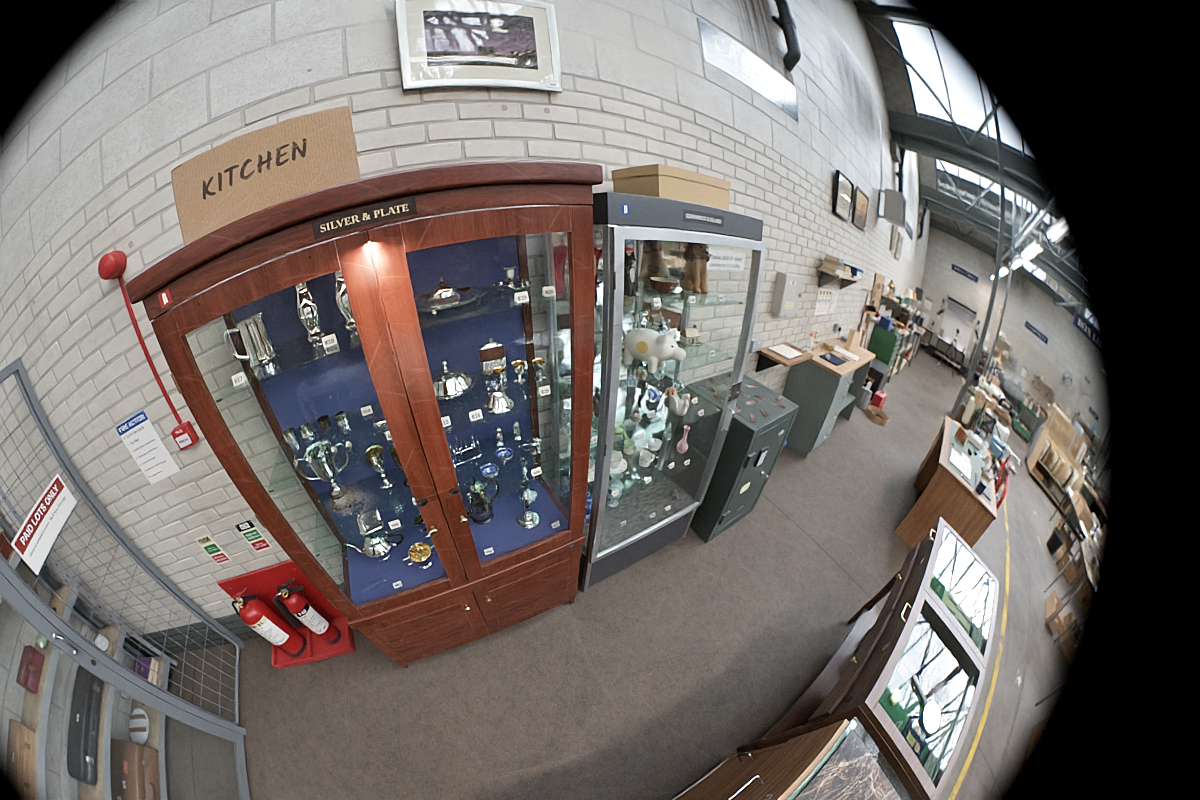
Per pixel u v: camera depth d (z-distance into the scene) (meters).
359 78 0.525
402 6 0.358
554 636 1.627
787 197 1.296
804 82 0.731
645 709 1.245
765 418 1.459
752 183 1.178
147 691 0.630
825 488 2.097
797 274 1.651
